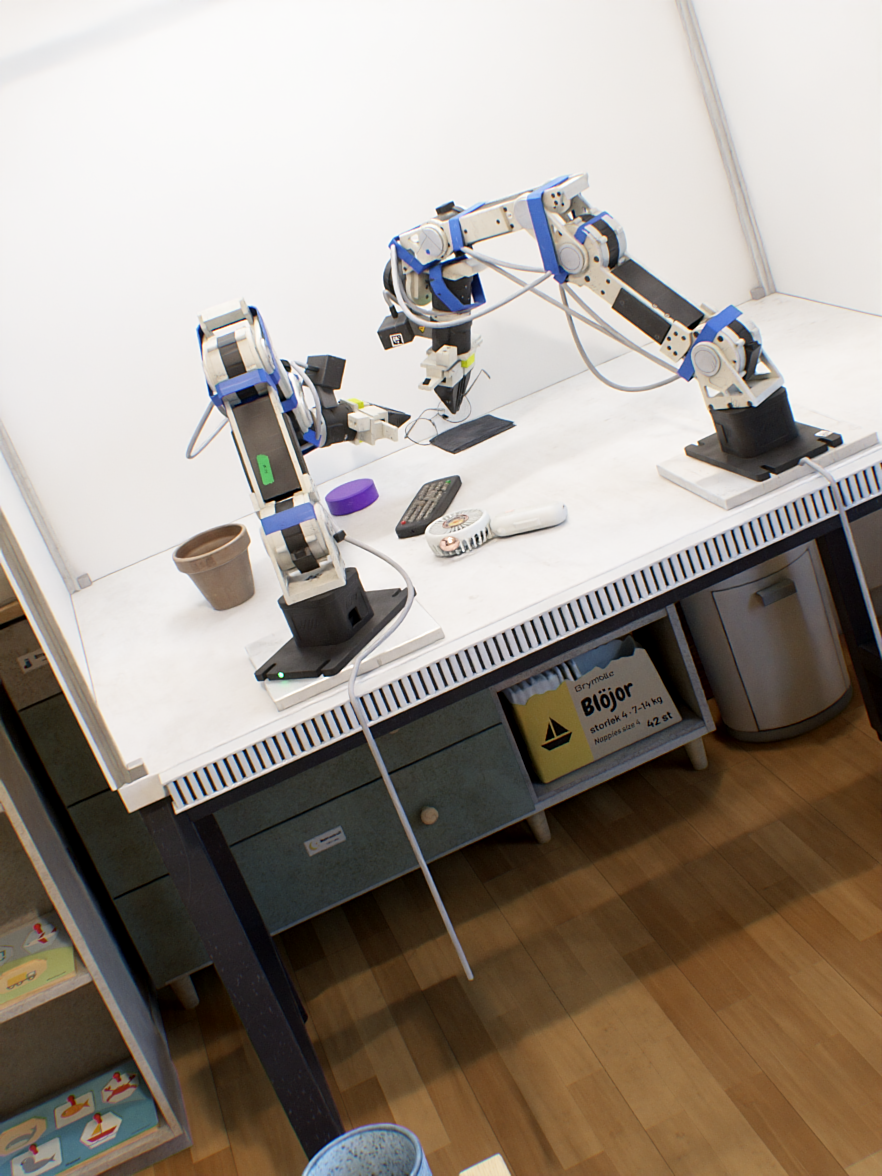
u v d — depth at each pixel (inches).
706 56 110.51
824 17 94.31
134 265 104.87
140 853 119.93
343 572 82.10
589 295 113.49
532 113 109.17
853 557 82.35
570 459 98.73
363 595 83.18
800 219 108.00
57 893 102.77
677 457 90.77
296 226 106.95
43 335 104.49
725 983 107.66
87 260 104.02
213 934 81.51
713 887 117.73
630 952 114.15
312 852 123.44
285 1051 84.28
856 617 123.13
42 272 103.48
